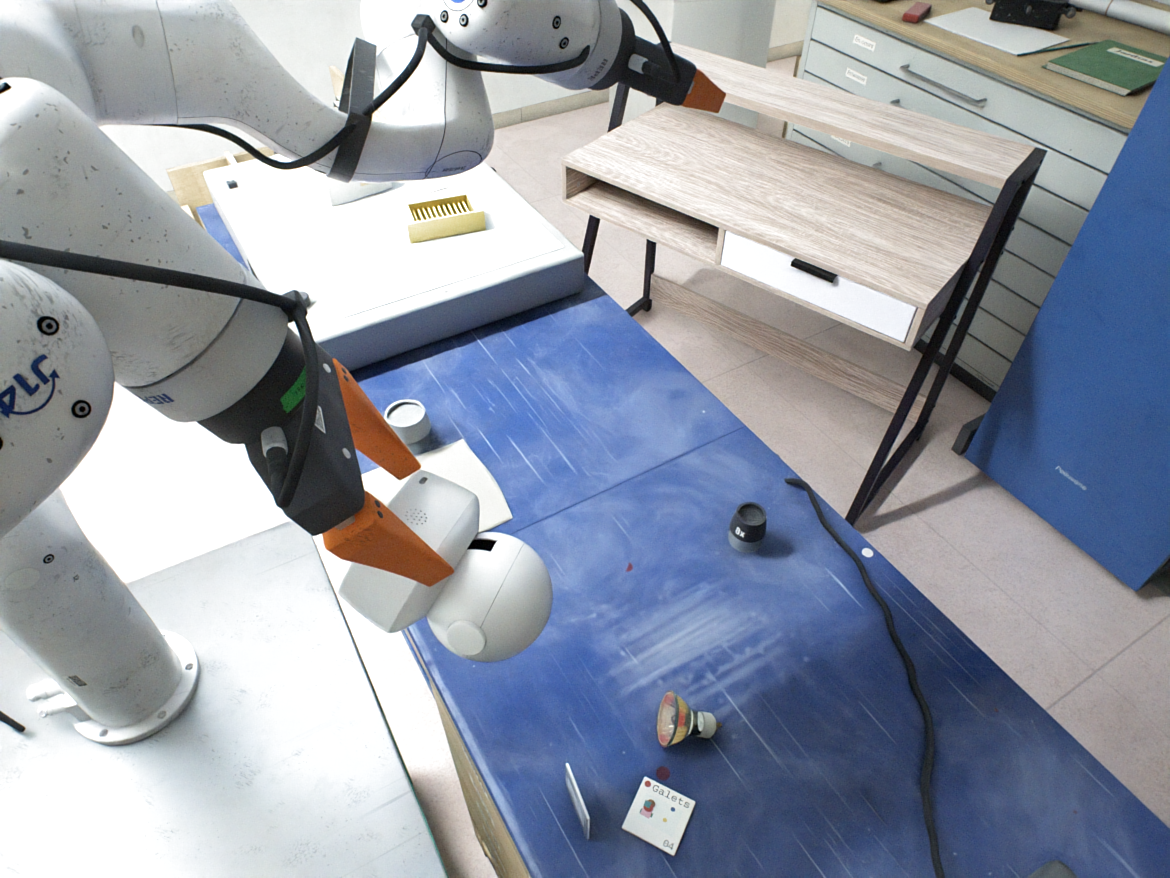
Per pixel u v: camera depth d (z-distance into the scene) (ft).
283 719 2.674
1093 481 6.139
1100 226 5.373
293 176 4.411
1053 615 6.166
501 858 3.432
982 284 6.224
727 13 8.795
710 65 6.495
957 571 6.448
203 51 1.537
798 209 5.866
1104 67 6.120
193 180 7.001
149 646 2.541
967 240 5.587
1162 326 5.267
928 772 2.345
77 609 2.220
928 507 6.919
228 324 1.104
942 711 2.508
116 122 1.582
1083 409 5.985
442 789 5.197
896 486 7.086
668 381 3.601
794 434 7.534
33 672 2.786
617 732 2.450
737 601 2.786
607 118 12.389
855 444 7.449
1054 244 6.538
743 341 8.210
